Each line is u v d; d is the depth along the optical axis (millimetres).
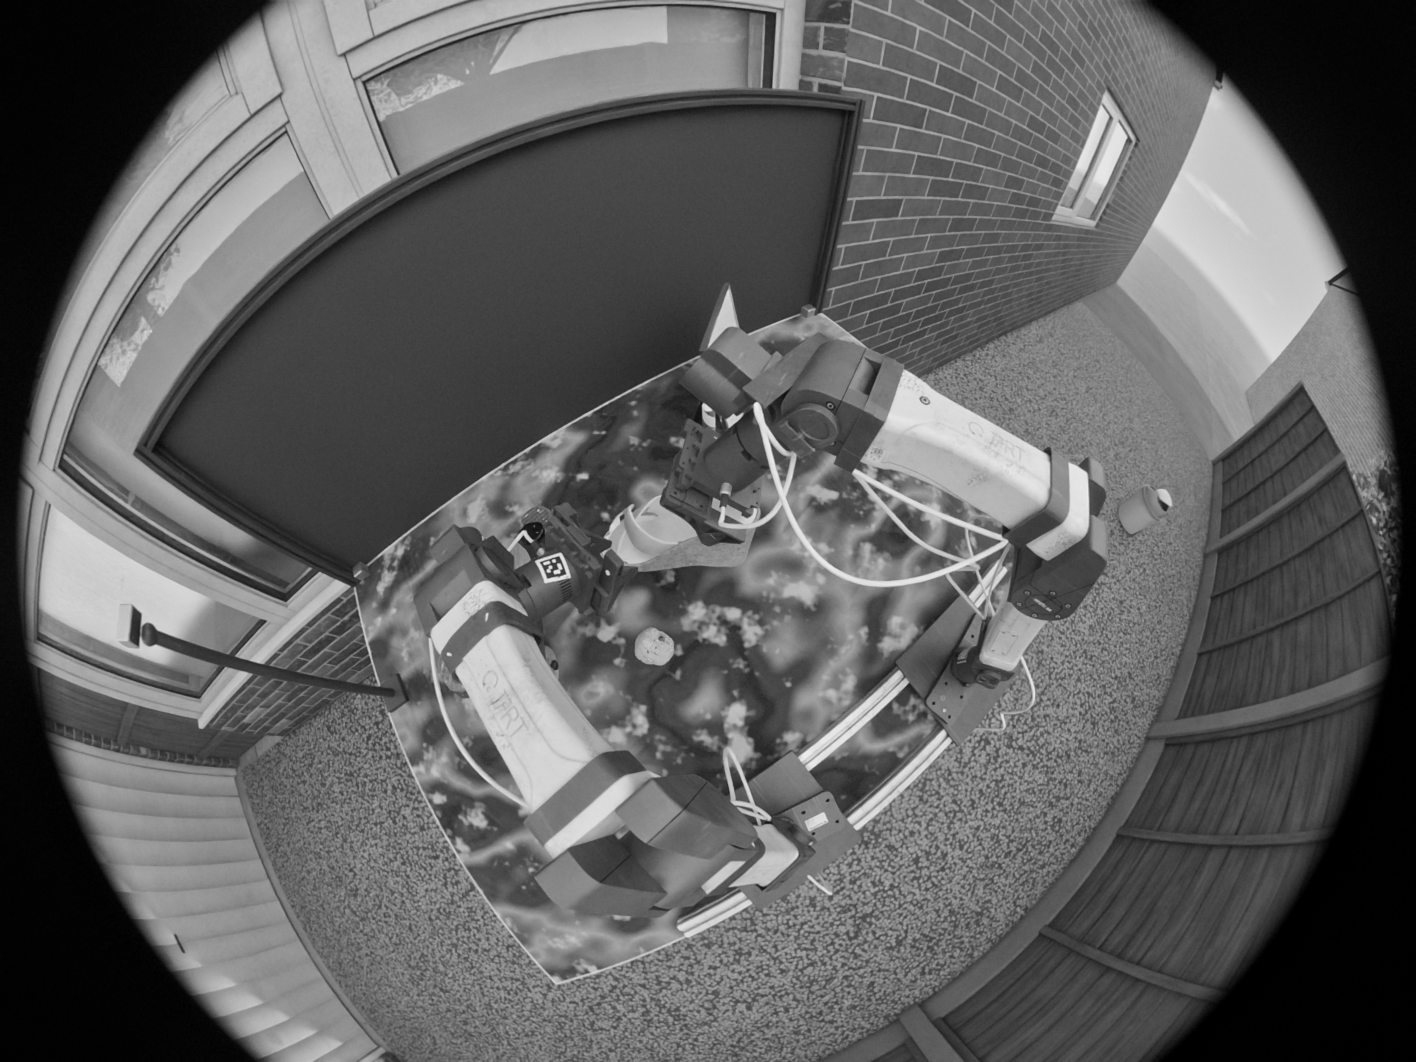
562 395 735
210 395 217
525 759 178
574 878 137
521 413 702
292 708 1049
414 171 237
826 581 666
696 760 554
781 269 782
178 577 379
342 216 216
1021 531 232
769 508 722
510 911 426
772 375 281
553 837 153
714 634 634
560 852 148
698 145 432
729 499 394
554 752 179
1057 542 214
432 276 386
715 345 282
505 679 206
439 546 328
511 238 419
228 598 566
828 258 783
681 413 812
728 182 522
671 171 457
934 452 238
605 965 391
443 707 267
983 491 238
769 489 738
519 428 728
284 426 357
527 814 508
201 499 261
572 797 163
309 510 485
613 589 447
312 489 466
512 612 251
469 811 501
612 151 382
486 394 614
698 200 530
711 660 617
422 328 437
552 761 176
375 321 373
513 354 588
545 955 390
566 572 380
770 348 895
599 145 363
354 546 623
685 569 678
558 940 408
